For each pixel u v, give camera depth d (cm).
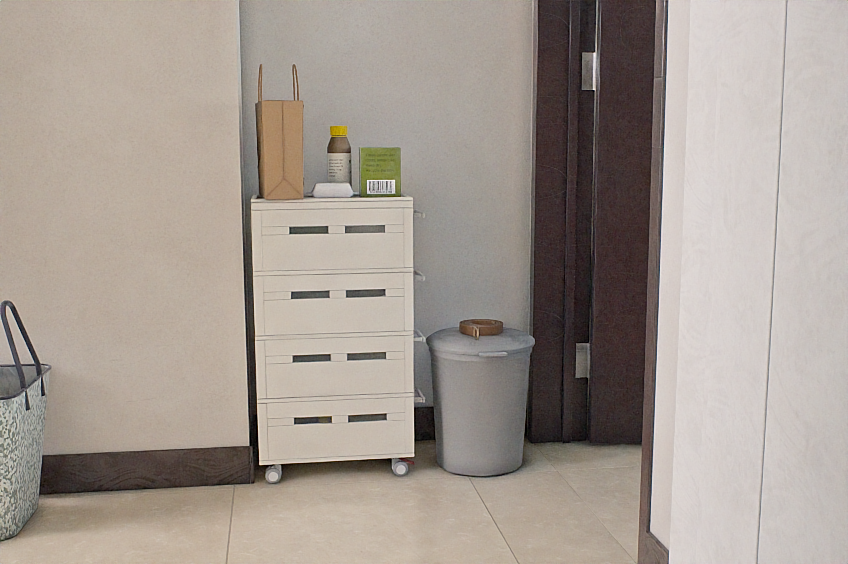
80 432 237.0
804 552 66.3
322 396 242.2
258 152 244.3
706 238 92.3
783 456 69.3
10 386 229.3
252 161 260.8
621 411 272.7
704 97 91.8
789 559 68.6
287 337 238.3
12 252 228.0
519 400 249.4
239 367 240.6
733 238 77.1
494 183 272.0
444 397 249.0
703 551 84.4
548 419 276.2
